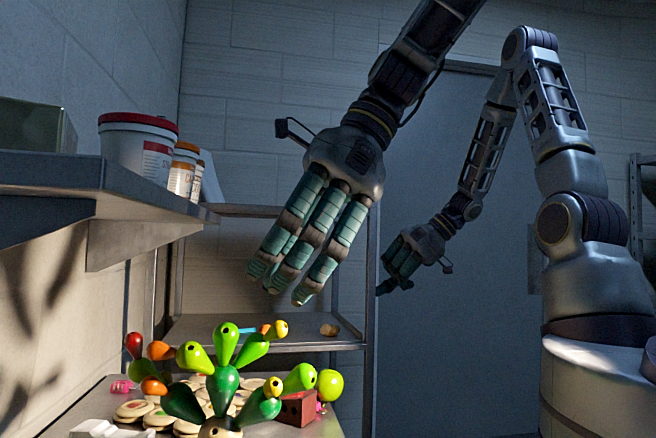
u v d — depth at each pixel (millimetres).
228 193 1646
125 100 1005
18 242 282
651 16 2149
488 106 1065
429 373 1857
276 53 1727
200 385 870
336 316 1494
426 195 1912
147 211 436
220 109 1662
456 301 1908
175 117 1595
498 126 1058
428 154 1928
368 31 1817
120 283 1034
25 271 601
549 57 907
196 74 1652
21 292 599
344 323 1372
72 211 290
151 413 691
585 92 2039
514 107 1038
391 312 1840
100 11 823
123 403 720
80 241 785
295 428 704
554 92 863
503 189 1997
